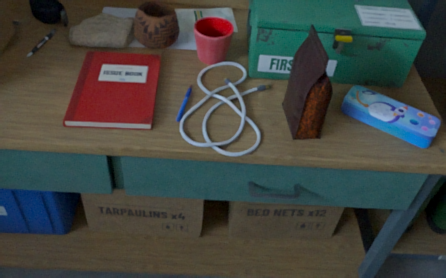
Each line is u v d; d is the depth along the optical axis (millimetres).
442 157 1010
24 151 971
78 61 1147
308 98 926
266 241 1504
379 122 1046
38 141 936
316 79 887
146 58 1149
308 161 976
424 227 1726
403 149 1017
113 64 1118
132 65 1122
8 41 1180
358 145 1014
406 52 1105
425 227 1726
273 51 1103
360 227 1845
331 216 1433
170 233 1469
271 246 1492
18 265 1365
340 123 1063
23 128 959
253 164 1001
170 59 1189
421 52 1572
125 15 1330
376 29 1062
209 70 1170
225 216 1563
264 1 1111
